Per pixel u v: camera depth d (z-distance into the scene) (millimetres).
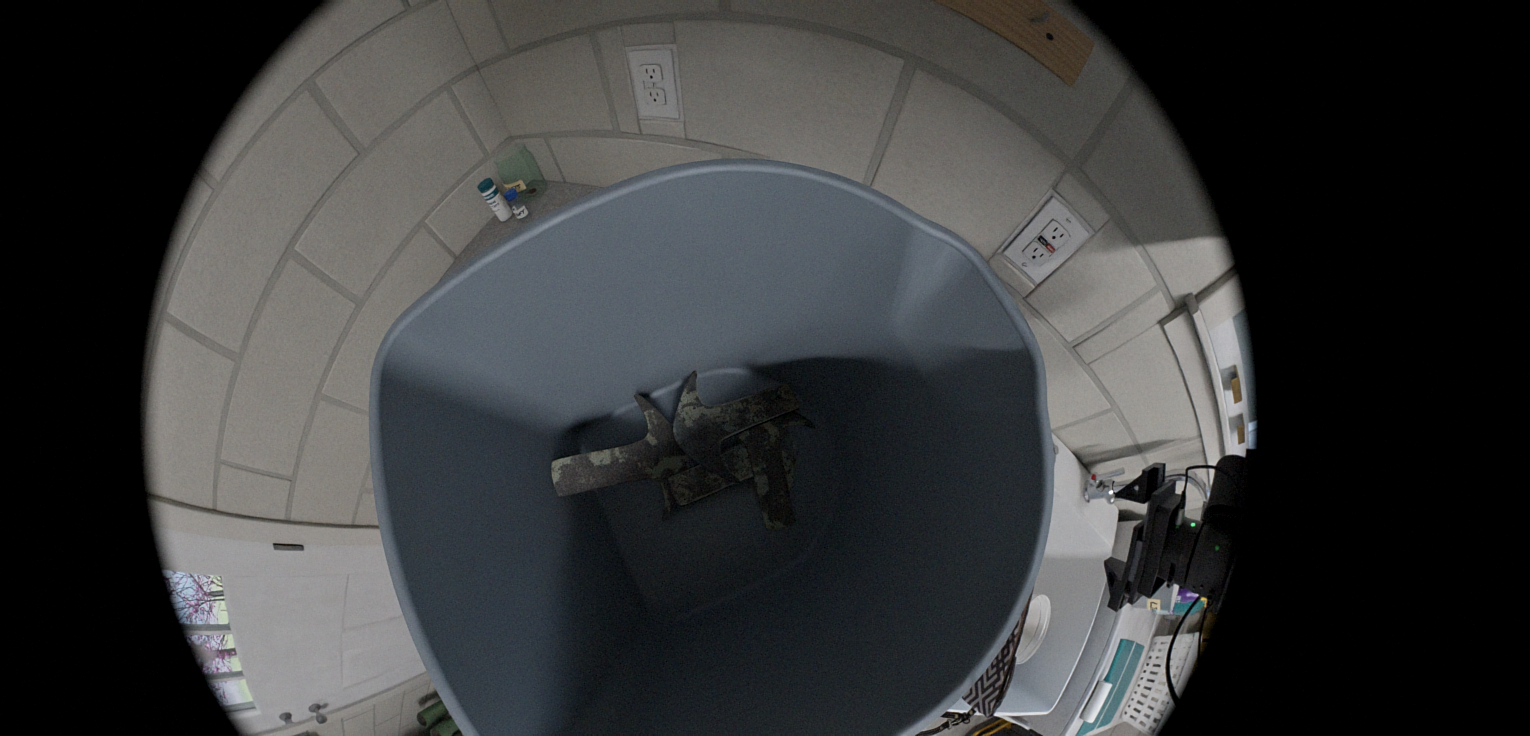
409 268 410
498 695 96
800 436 354
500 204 465
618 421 371
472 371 193
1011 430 110
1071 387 278
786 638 183
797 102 232
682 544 331
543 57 233
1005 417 115
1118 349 157
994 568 94
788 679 135
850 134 239
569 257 157
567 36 196
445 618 100
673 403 373
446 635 94
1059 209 130
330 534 357
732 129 307
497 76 268
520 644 134
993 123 119
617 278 191
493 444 210
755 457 338
